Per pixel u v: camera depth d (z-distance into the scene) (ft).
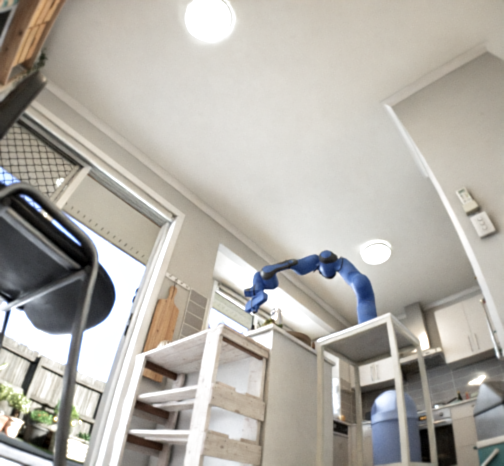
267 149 8.250
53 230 1.821
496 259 3.266
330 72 6.403
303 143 7.979
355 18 5.333
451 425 8.126
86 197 8.831
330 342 5.074
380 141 7.586
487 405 6.097
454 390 10.167
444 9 4.700
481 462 3.244
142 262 11.026
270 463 3.878
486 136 4.193
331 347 5.391
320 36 5.780
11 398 13.107
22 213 1.659
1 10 3.395
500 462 3.035
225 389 3.905
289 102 7.135
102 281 2.109
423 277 11.577
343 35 5.679
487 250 3.419
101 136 7.872
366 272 11.722
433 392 10.767
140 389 6.053
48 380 15.474
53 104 6.919
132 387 5.298
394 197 8.905
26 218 1.688
